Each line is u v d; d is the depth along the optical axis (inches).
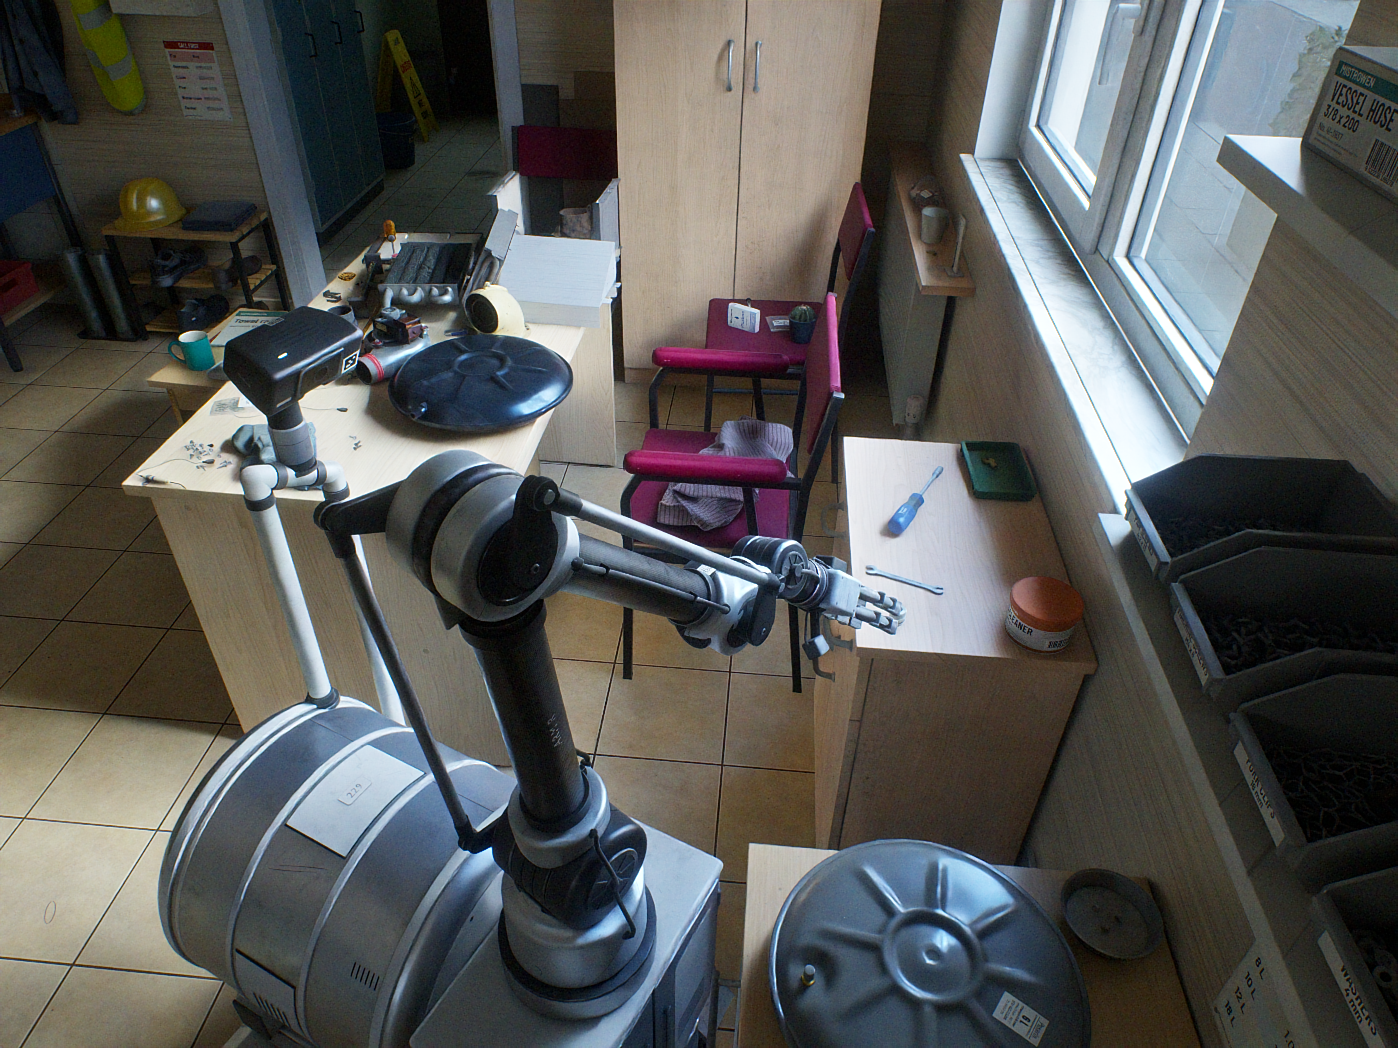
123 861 78.88
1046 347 65.22
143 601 104.09
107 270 146.28
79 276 147.26
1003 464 71.27
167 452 74.20
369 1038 47.01
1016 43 93.50
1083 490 59.73
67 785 84.77
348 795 51.84
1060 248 79.83
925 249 102.68
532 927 43.25
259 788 52.58
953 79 115.48
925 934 40.21
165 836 80.84
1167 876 44.67
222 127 142.99
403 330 83.23
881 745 60.96
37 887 76.87
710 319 121.82
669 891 51.28
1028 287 73.21
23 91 137.27
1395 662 23.65
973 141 101.02
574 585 34.25
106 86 136.77
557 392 78.36
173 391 111.37
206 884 51.18
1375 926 20.57
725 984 44.83
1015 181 93.89
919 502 66.13
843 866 42.98
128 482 70.91
